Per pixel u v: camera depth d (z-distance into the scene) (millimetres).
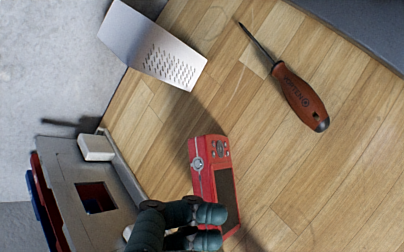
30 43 220
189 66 255
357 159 192
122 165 311
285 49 241
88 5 254
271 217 218
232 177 237
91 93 328
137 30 188
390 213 169
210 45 286
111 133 345
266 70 247
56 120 301
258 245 218
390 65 176
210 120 268
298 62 233
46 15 219
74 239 183
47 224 221
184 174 271
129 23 195
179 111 290
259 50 255
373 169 183
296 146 220
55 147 258
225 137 245
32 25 212
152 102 314
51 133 304
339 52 215
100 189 300
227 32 278
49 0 213
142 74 333
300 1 223
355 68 205
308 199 205
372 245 170
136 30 188
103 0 266
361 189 185
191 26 305
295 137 222
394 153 177
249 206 230
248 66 257
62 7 230
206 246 111
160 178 287
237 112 254
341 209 190
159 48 208
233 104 258
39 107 269
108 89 350
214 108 268
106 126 354
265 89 244
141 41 189
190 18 309
